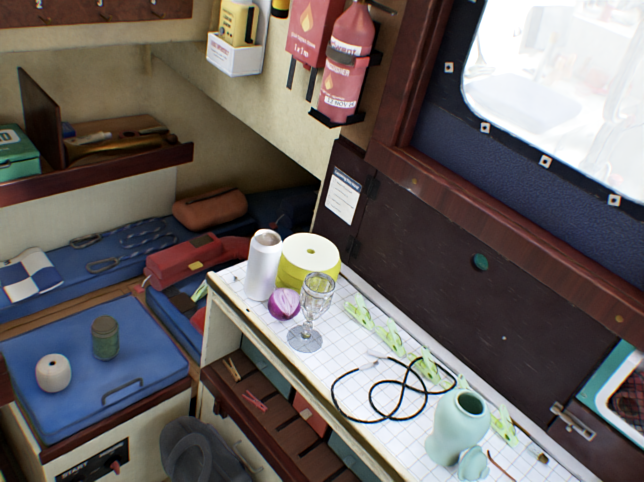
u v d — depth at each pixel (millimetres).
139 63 1789
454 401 899
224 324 1340
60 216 1649
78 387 1330
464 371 1150
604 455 979
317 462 1243
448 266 1108
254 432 1269
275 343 1087
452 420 885
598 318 901
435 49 1016
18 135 1447
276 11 1193
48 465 1249
